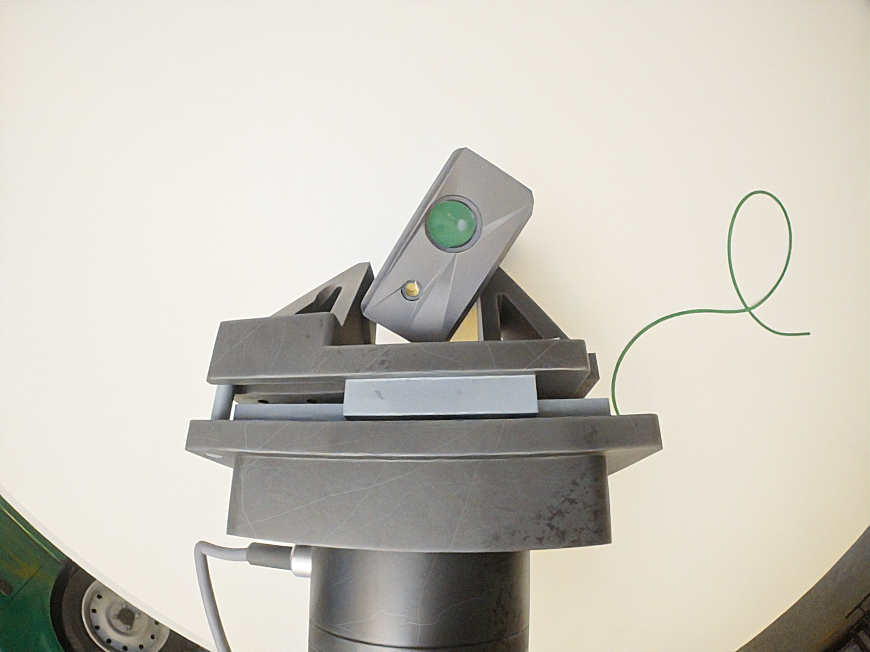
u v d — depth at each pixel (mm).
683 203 190
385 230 205
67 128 172
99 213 197
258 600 327
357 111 180
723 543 299
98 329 227
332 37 162
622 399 240
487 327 110
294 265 213
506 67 168
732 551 305
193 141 183
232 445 79
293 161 190
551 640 348
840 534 316
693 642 378
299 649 360
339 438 76
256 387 95
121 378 241
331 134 185
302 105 178
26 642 794
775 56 137
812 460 263
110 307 222
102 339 230
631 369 232
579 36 156
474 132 183
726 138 170
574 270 210
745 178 178
